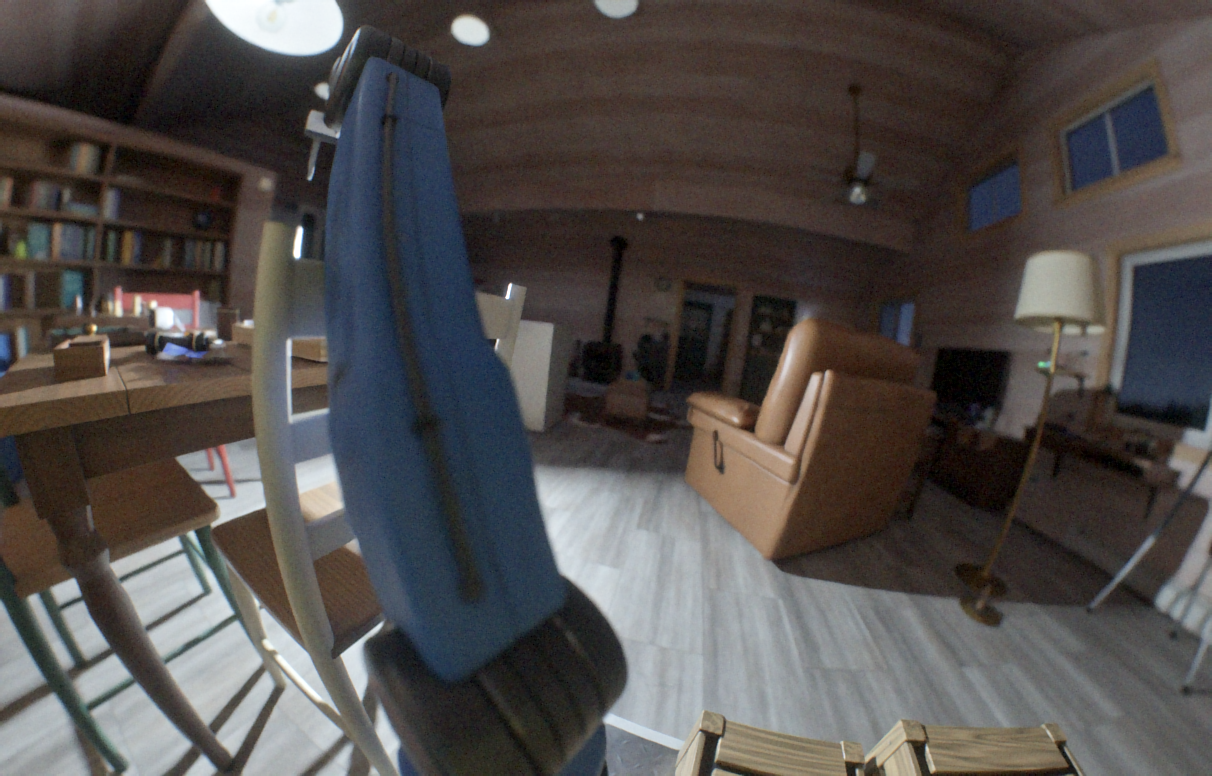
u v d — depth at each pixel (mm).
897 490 1305
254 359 176
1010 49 1058
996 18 864
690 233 4724
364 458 121
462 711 108
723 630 854
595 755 175
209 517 374
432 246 188
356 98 185
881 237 3367
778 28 1923
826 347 1081
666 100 2926
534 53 2622
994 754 130
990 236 1940
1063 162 1043
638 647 782
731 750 253
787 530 1116
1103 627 436
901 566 1130
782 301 5016
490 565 148
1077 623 520
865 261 4095
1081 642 439
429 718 99
